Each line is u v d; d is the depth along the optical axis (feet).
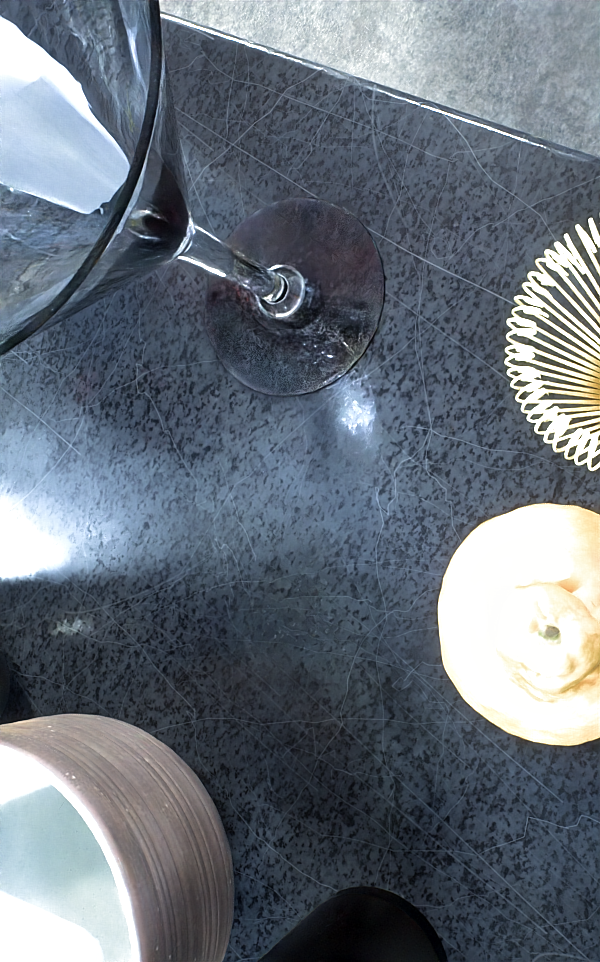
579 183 0.986
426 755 1.030
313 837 1.080
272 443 1.120
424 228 1.053
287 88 1.129
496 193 1.022
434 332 1.044
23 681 1.256
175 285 1.183
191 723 1.151
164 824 0.917
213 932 0.944
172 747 1.160
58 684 1.233
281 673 1.104
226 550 1.140
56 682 1.235
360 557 1.070
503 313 1.014
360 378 1.078
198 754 1.145
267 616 1.114
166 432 1.180
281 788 1.099
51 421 1.253
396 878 1.039
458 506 1.026
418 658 1.038
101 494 1.217
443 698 1.025
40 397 1.262
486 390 1.018
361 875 1.055
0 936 0.165
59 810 1.148
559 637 0.726
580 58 4.346
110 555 1.208
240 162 1.152
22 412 1.274
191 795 0.988
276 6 4.997
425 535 1.040
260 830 1.108
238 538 1.134
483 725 1.006
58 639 1.236
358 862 1.057
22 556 1.265
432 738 1.028
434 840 1.023
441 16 4.625
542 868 0.976
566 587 0.773
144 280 1.202
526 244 1.007
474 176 1.032
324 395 1.095
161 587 1.175
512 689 0.786
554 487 0.985
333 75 1.106
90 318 1.234
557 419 0.630
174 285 1.183
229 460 1.143
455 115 1.044
